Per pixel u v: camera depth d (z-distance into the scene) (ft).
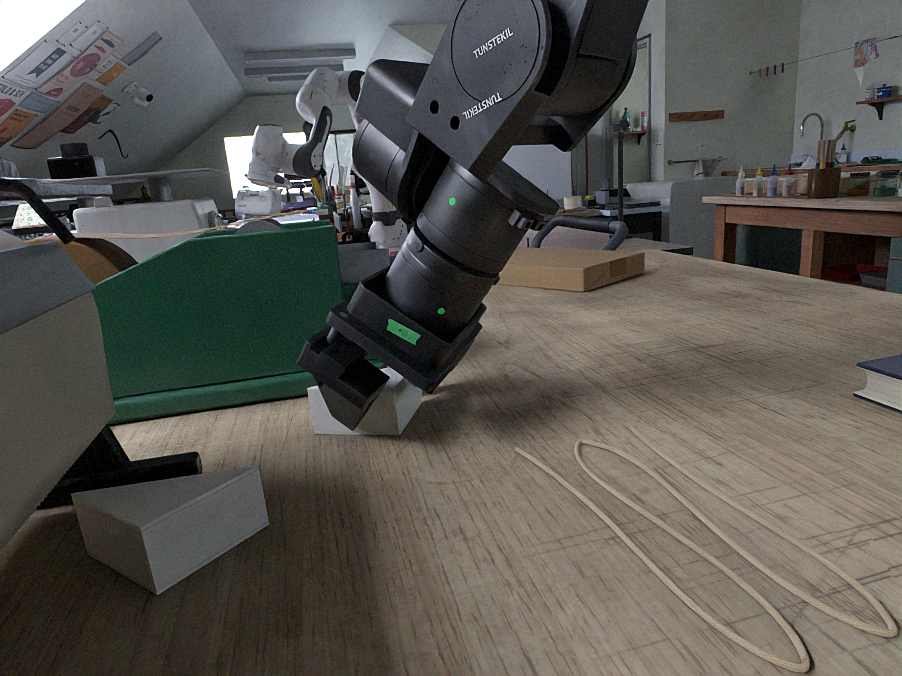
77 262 1.350
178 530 0.789
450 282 1.069
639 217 11.934
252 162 5.849
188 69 20.456
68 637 0.707
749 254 16.048
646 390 1.335
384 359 1.059
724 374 1.393
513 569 0.770
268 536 0.888
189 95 23.388
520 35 0.795
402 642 0.662
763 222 7.824
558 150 15.106
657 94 15.868
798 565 0.731
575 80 0.854
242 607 0.739
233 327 1.403
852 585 0.685
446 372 1.219
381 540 0.856
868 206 6.139
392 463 1.088
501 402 1.334
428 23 19.833
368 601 0.732
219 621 0.717
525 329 1.929
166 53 17.613
